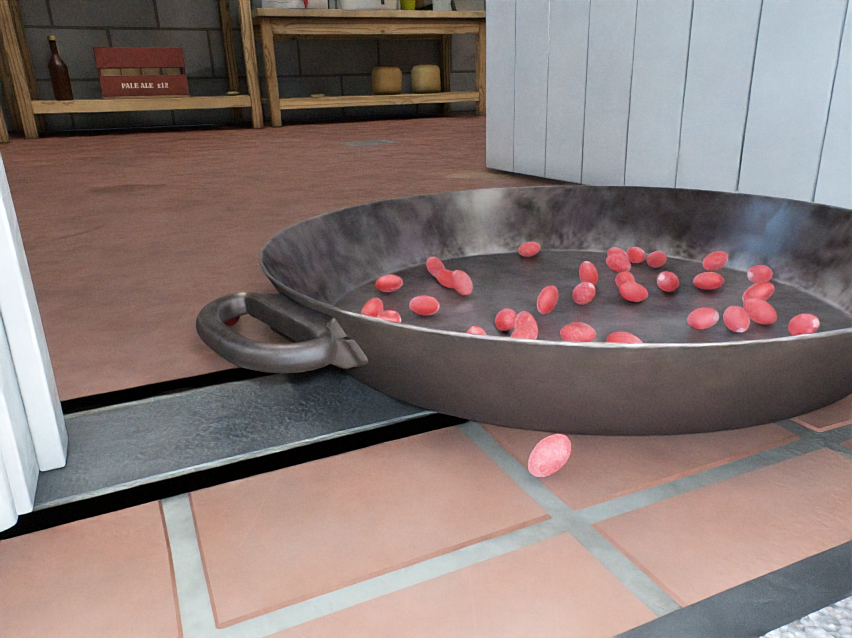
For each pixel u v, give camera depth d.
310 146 2.154
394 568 0.276
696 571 0.269
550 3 1.159
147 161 1.839
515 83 1.284
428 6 3.553
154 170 1.634
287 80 3.651
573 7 1.107
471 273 0.676
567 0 1.117
